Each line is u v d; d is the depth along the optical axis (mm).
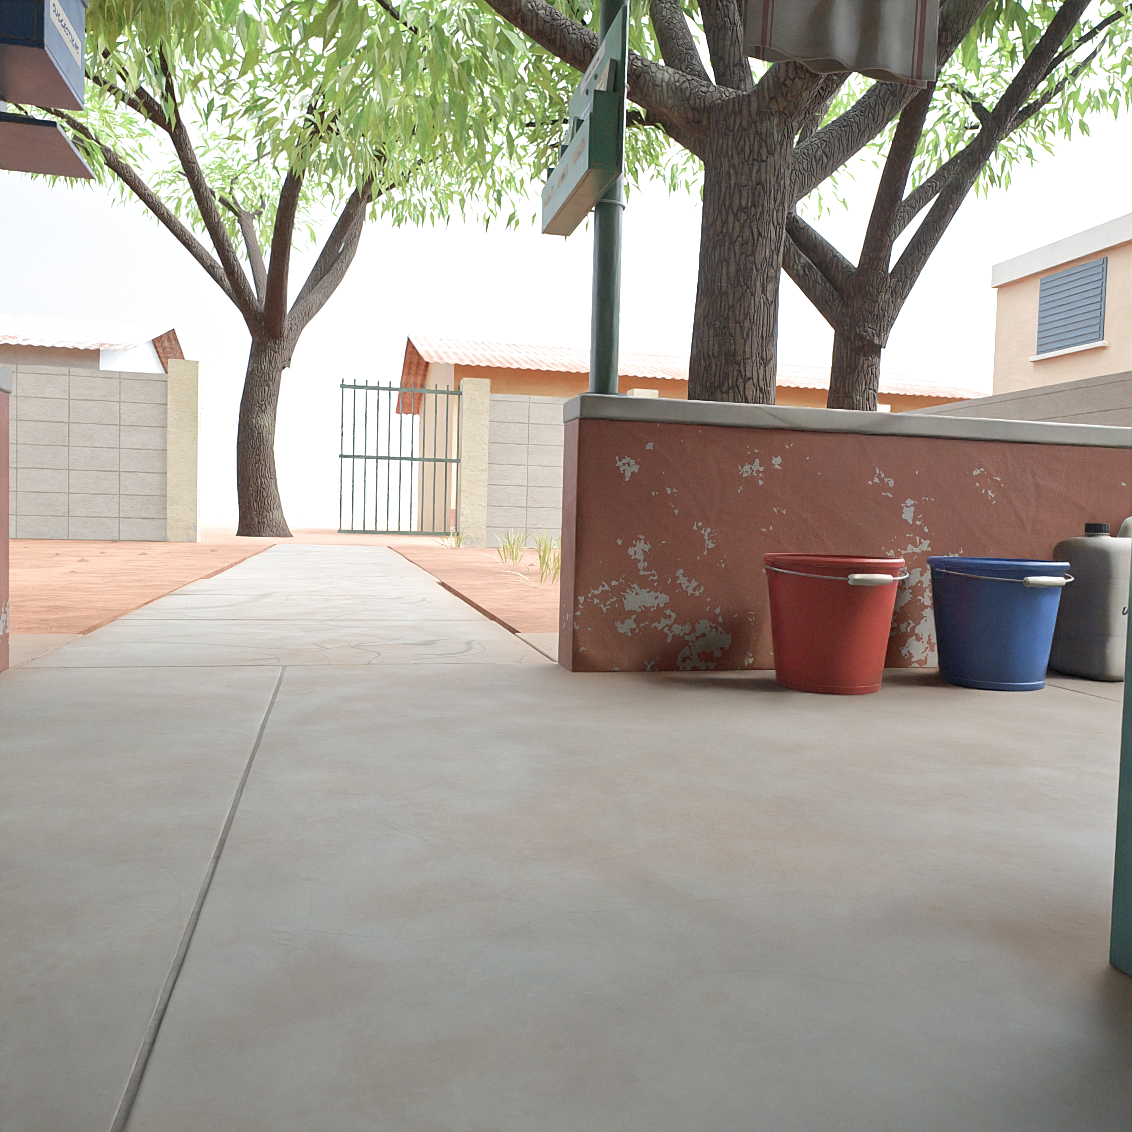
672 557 1993
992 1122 503
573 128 2047
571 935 716
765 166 5068
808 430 2056
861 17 2098
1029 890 831
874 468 2099
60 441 8972
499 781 1130
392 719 1457
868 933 734
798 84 4937
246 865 839
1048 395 8392
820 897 803
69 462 9000
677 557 1996
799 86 4946
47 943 679
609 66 1783
